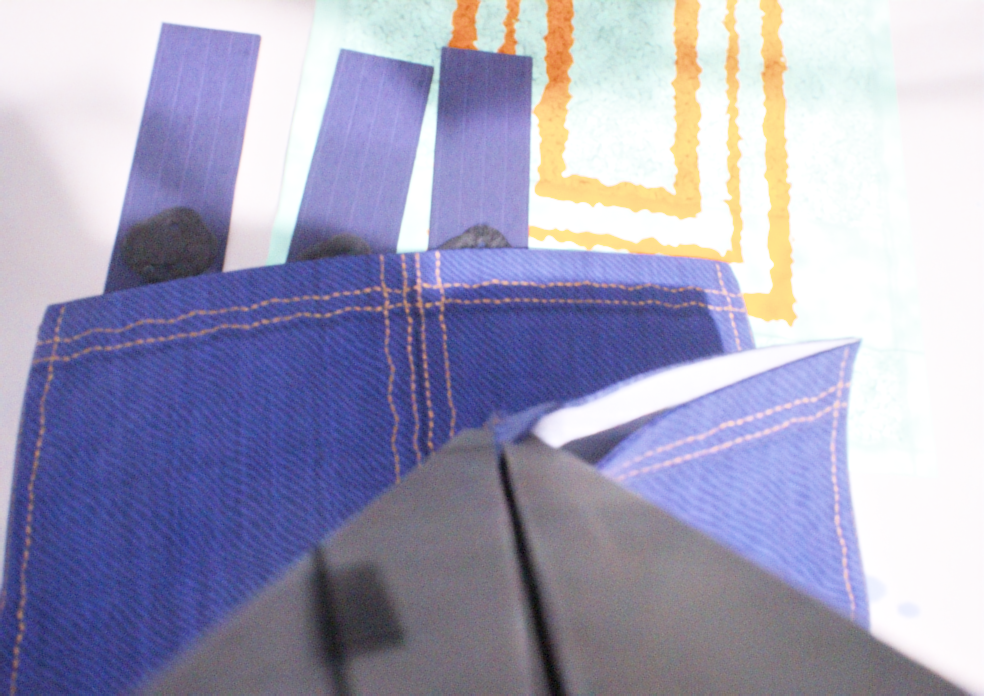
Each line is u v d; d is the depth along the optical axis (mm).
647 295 177
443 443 156
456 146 181
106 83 178
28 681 137
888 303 191
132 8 185
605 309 174
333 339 159
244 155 178
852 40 215
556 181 185
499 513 59
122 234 166
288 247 169
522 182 182
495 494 65
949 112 219
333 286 162
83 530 144
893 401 183
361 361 159
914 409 183
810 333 185
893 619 171
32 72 176
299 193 173
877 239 196
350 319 161
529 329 168
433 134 183
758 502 134
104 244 167
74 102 175
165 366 154
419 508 60
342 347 159
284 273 162
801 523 138
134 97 178
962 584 176
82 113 175
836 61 212
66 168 170
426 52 190
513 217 178
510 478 76
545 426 108
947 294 200
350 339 160
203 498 147
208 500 147
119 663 139
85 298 158
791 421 131
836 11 218
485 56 191
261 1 192
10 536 143
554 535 52
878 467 177
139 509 146
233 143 176
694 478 126
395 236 172
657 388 106
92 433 149
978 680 170
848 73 211
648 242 185
